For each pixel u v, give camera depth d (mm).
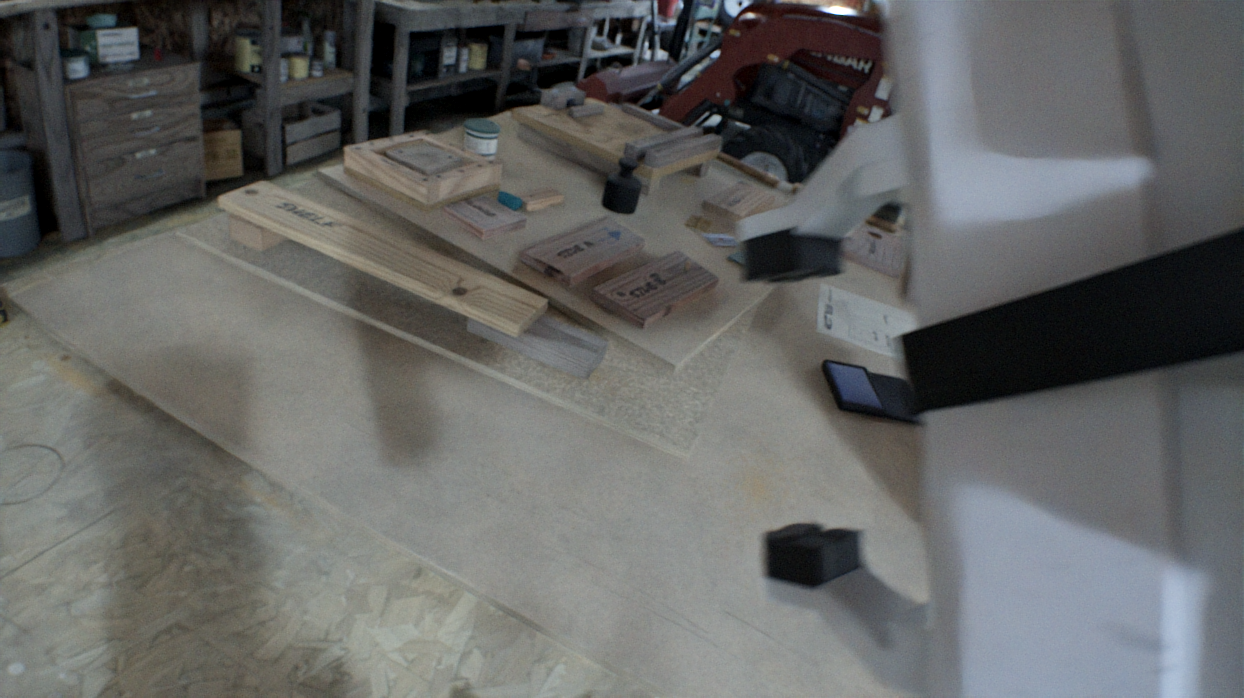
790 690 586
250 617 537
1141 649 89
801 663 612
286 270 929
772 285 1219
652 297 1035
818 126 4306
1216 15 80
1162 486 87
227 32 3395
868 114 3852
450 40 4426
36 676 444
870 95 3804
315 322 865
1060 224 97
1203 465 85
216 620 526
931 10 110
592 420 832
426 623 574
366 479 674
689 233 1332
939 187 111
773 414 931
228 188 3170
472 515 668
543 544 659
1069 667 96
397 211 1121
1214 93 82
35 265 2337
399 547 621
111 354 726
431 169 1178
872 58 3733
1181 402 87
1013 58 101
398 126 4161
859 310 1276
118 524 571
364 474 679
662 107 4408
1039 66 98
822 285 1333
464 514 667
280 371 774
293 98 3356
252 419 702
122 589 523
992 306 105
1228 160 81
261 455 666
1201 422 85
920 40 112
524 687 548
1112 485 92
